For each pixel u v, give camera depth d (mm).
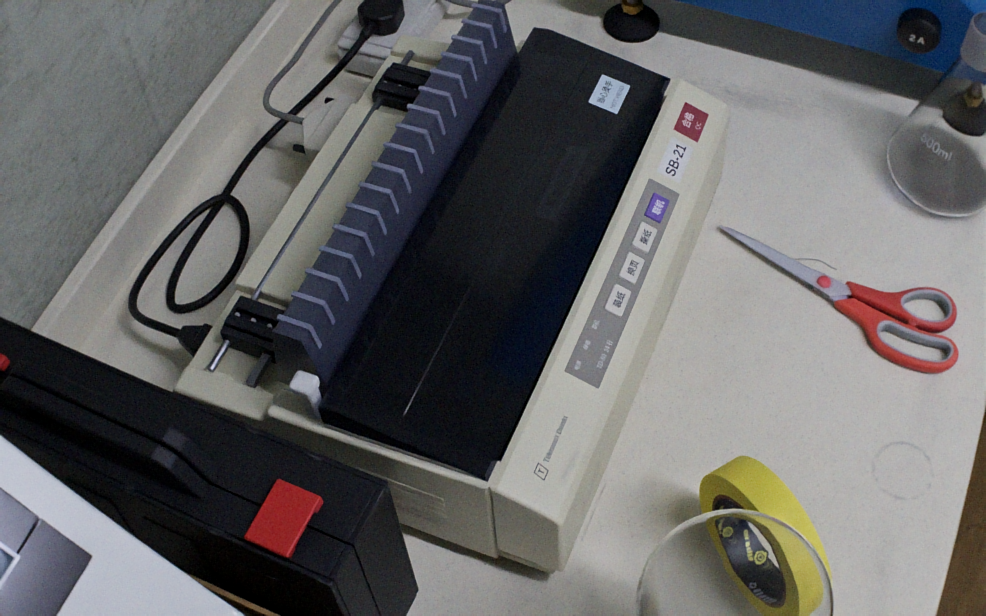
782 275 910
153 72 913
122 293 933
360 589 659
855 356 865
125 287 937
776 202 951
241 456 658
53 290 876
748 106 1013
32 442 668
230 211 975
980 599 1653
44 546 360
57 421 652
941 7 892
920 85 1020
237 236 960
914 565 767
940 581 759
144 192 928
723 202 953
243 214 960
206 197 986
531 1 1102
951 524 782
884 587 760
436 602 775
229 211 975
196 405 678
